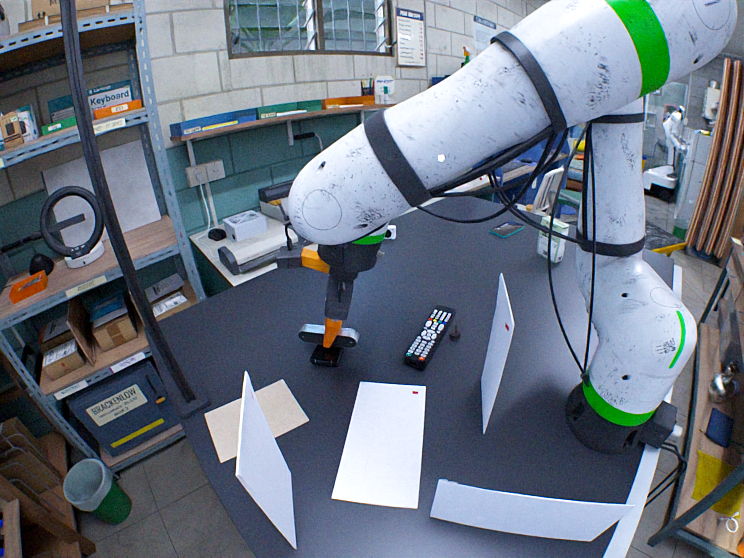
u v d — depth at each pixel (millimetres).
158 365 632
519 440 455
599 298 436
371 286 880
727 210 2083
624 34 183
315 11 1486
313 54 1573
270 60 1418
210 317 786
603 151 407
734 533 505
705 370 1167
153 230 1160
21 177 845
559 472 393
